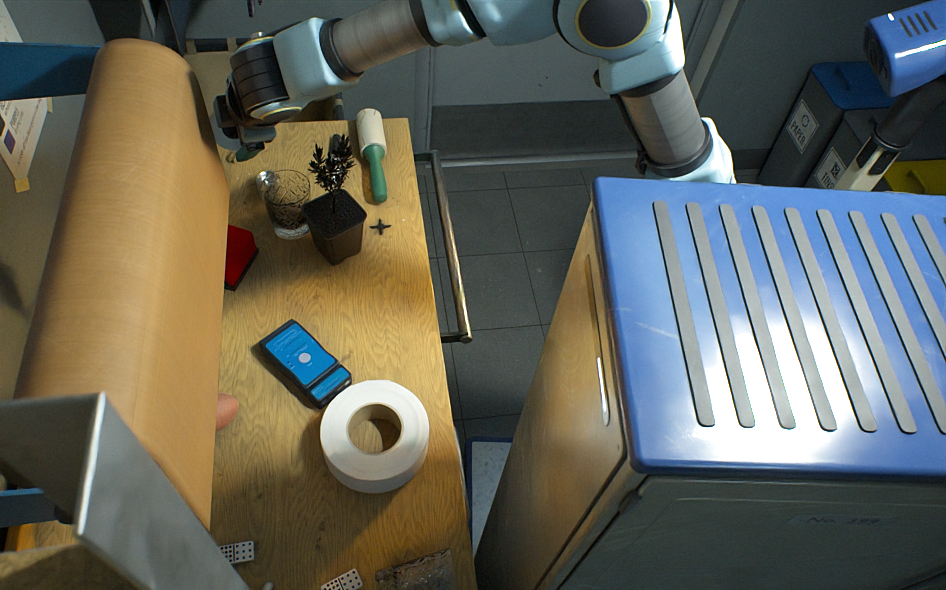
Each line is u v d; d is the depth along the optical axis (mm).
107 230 583
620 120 2609
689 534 560
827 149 2252
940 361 511
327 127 1444
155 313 574
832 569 649
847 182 976
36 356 513
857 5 2201
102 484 166
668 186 594
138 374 533
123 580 239
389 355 1144
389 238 1286
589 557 621
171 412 574
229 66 1922
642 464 449
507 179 2625
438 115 2463
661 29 604
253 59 706
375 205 1330
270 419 1065
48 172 1135
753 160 2716
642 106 697
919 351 512
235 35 1973
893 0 2205
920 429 477
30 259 1049
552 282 2361
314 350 1105
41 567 239
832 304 532
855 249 569
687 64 2422
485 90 2404
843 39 2304
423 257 1267
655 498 495
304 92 699
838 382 494
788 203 593
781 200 595
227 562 295
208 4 1886
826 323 521
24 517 511
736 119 2534
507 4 602
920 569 653
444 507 1007
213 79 1940
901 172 1999
